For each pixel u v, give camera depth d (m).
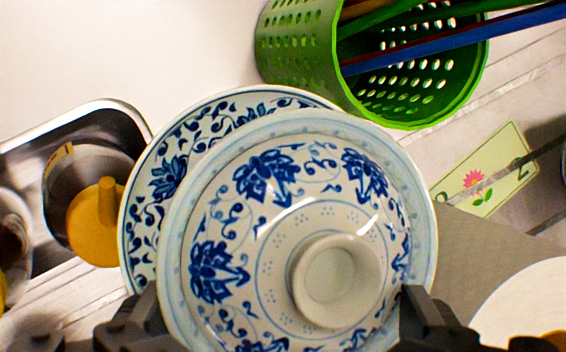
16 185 0.391
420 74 0.388
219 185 0.203
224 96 0.246
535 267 0.321
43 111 0.392
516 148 0.591
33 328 0.470
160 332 0.203
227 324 0.202
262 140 0.209
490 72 0.568
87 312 0.481
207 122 0.251
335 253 0.201
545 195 0.612
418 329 0.193
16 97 0.386
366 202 0.207
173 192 0.255
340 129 0.216
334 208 0.201
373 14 0.360
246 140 0.205
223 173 0.205
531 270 0.321
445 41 0.335
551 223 0.618
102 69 0.400
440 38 0.340
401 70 0.409
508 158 0.589
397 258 0.214
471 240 0.364
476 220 0.398
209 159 0.201
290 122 0.209
